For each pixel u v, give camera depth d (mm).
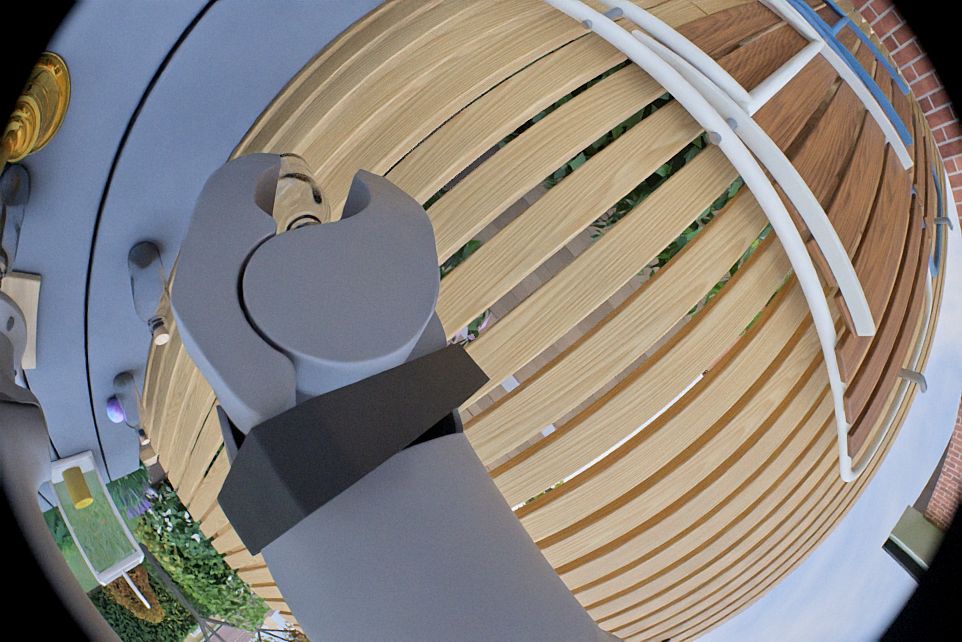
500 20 221
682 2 176
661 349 236
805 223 132
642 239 221
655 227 218
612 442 235
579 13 152
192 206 172
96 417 144
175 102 89
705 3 168
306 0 101
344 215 116
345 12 131
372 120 255
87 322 105
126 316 159
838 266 113
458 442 62
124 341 169
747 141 143
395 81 243
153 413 402
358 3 130
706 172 205
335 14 128
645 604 239
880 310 101
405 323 60
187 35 57
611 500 238
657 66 146
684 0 175
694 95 141
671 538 240
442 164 241
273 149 270
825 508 181
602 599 258
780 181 136
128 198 101
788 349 204
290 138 266
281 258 53
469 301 246
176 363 339
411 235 86
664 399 226
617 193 221
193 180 154
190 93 95
